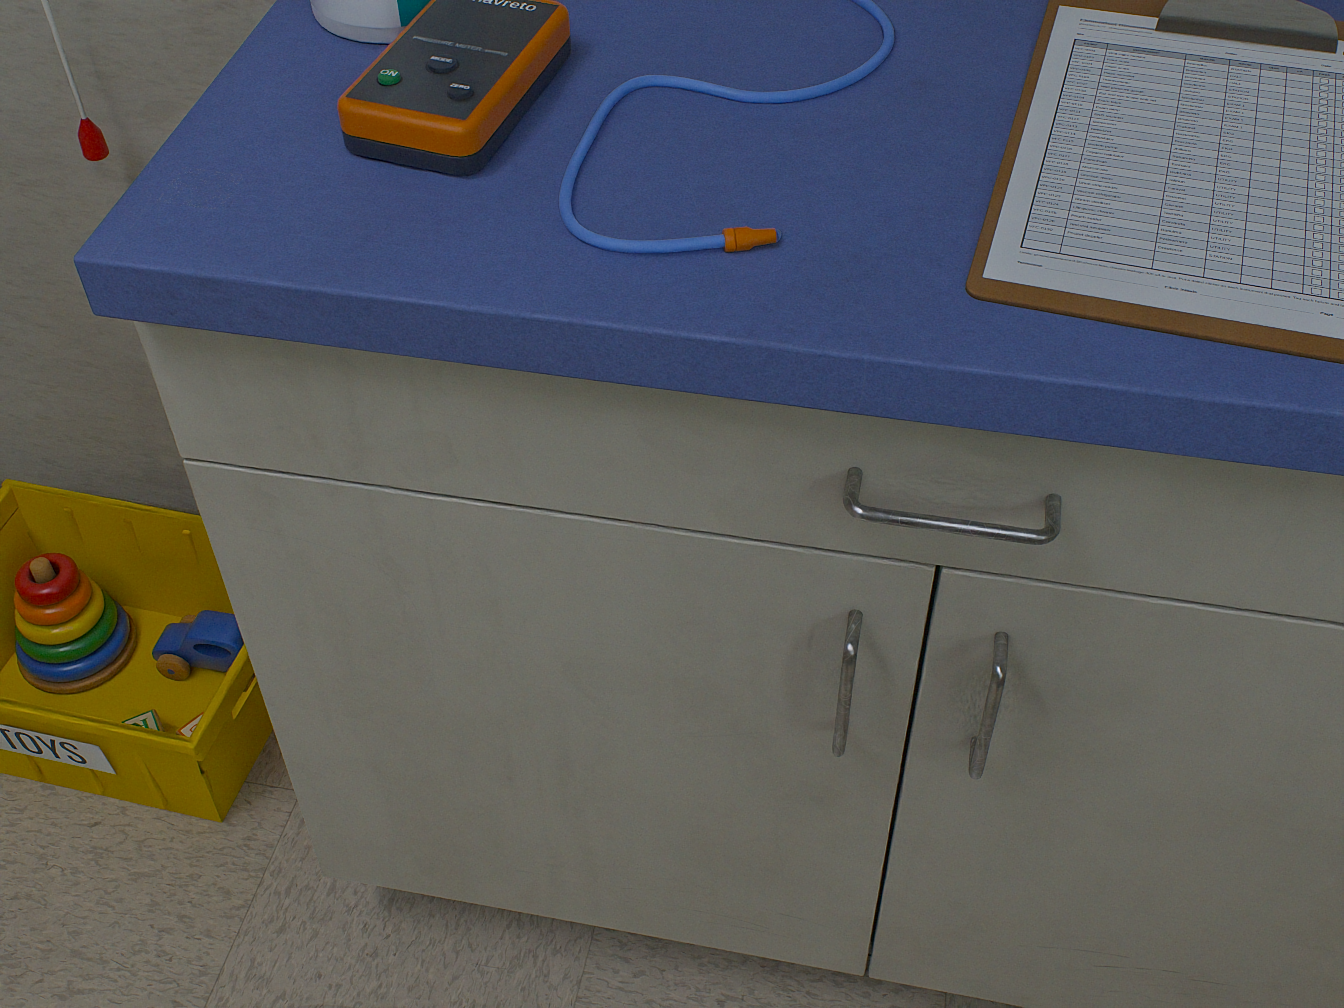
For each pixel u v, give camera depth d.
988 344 0.697
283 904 1.331
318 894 1.337
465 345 0.739
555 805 1.082
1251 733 0.868
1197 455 0.694
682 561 0.864
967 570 0.824
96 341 1.382
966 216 0.768
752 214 0.771
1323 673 0.820
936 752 0.943
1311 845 0.931
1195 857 0.965
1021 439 0.745
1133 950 1.059
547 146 0.818
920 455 0.767
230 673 1.322
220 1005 1.267
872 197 0.780
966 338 0.700
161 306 0.763
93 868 1.359
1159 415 0.682
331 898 1.334
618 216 0.772
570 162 0.796
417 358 0.791
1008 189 0.777
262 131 0.831
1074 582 0.810
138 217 0.775
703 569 0.865
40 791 1.417
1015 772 0.941
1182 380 0.677
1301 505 0.739
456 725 1.034
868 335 0.702
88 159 1.174
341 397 0.824
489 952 1.296
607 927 1.197
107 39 1.142
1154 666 0.844
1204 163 0.791
